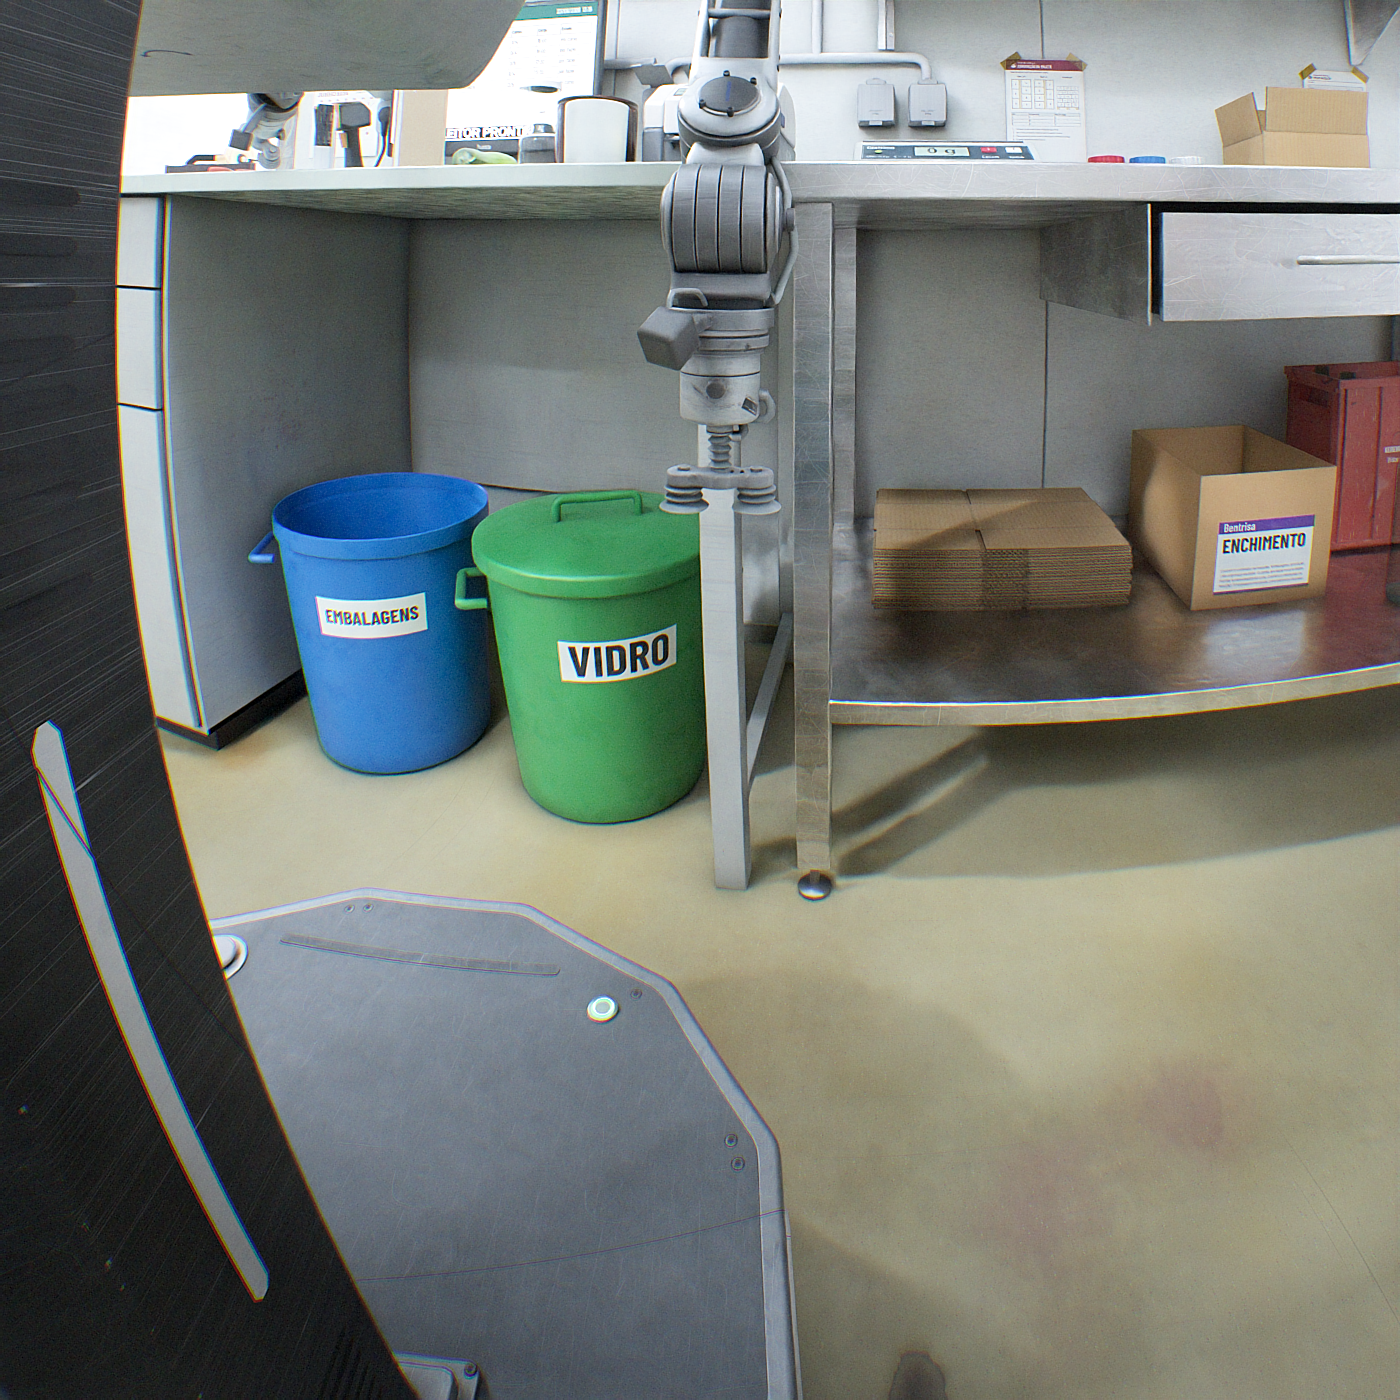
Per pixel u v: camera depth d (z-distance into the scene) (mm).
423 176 764
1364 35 1336
